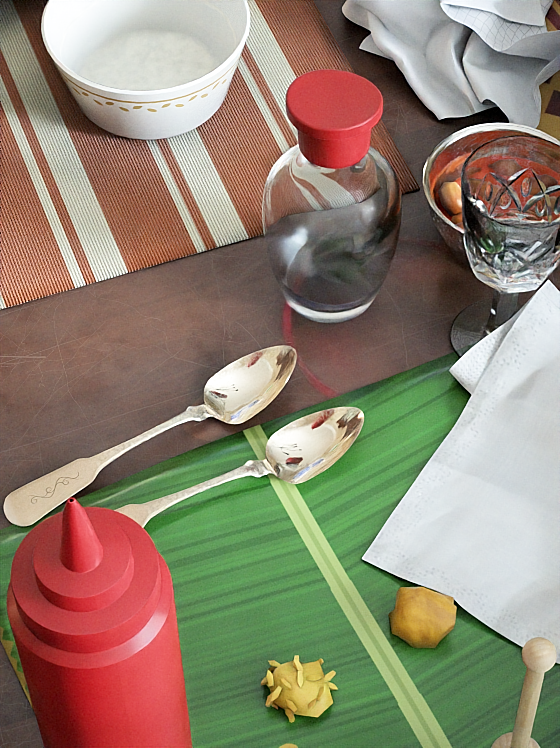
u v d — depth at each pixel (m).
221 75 0.907
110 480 0.818
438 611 0.757
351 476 0.817
